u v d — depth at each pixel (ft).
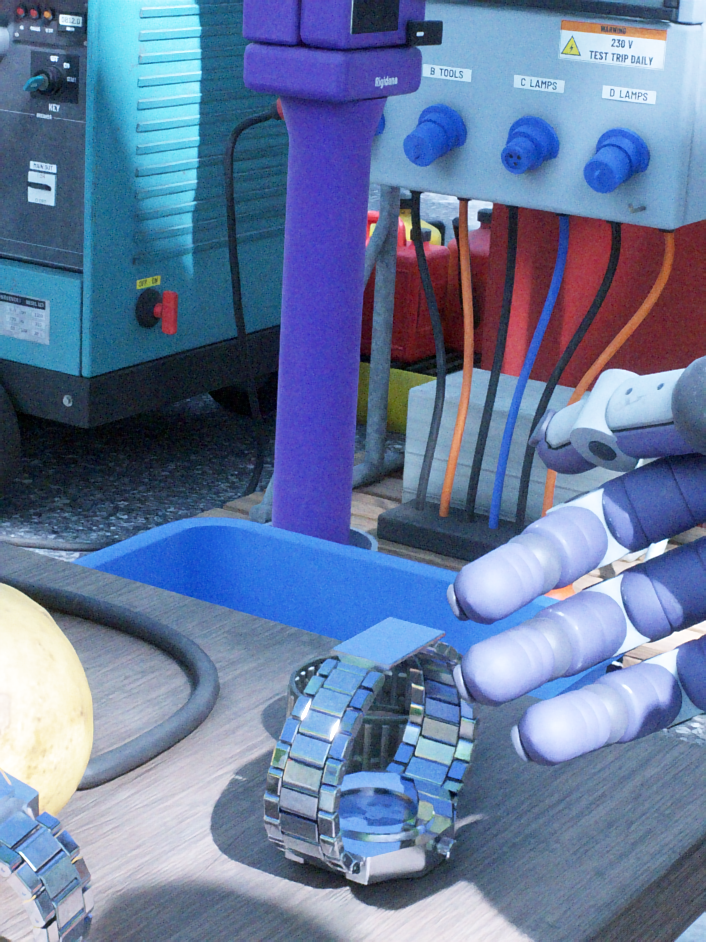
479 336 13.095
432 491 10.236
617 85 8.710
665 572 1.679
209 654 2.348
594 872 1.894
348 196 4.390
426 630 1.894
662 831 1.982
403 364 12.842
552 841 1.949
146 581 4.216
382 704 2.220
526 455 9.609
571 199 8.938
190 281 10.945
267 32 4.265
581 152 8.865
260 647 2.377
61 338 10.428
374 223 12.922
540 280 10.964
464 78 9.093
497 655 1.565
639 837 1.967
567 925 1.797
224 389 12.990
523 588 1.593
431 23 4.365
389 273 10.460
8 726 1.735
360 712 1.781
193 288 10.980
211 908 1.791
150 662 2.316
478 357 13.101
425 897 1.831
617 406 1.659
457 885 1.856
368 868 1.821
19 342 10.588
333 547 4.254
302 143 4.367
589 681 3.804
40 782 1.765
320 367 4.482
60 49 10.229
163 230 10.633
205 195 10.907
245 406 12.916
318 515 4.578
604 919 1.815
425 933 1.770
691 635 8.871
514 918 1.804
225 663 2.325
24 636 1.782
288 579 4.294
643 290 10.651
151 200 10.526
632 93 8.677
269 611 4.330
